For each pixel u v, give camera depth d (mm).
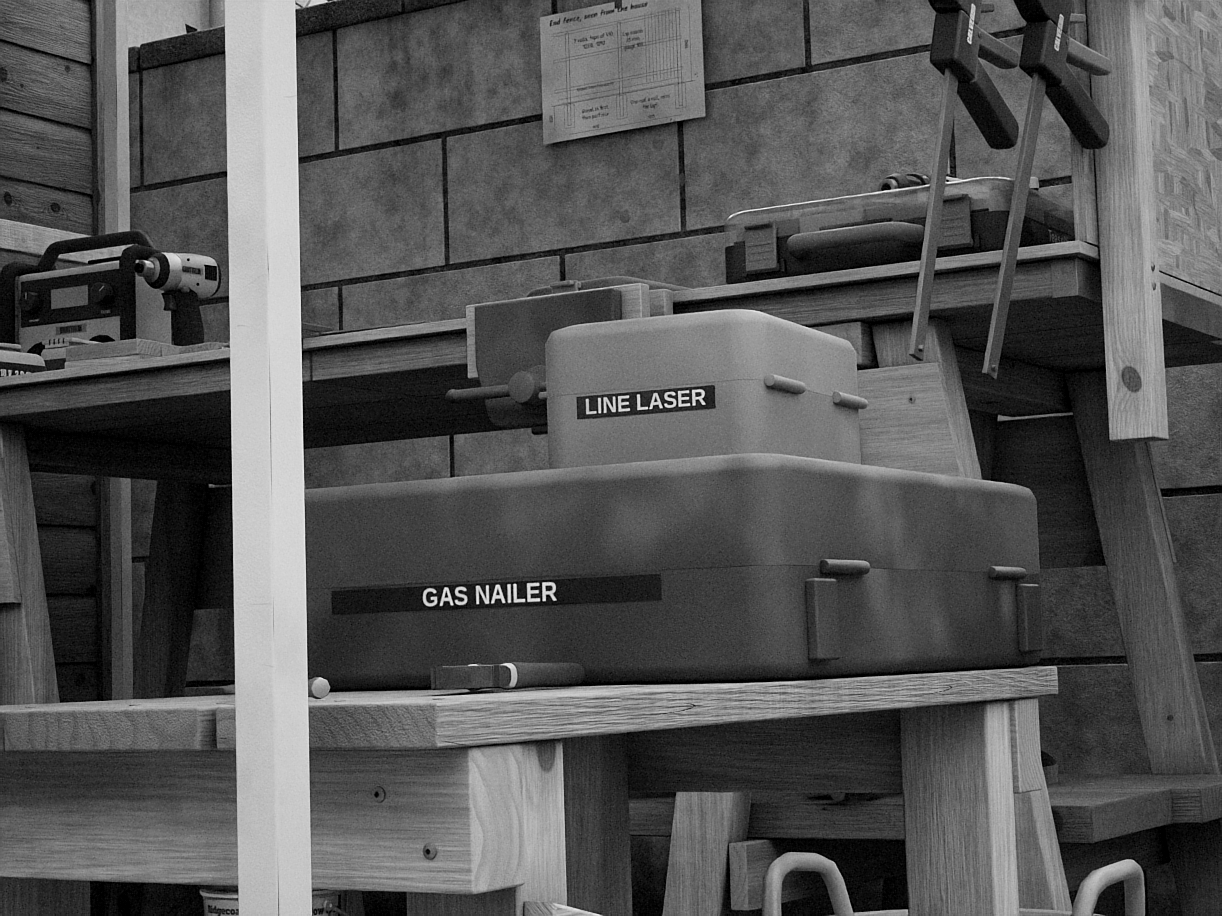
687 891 2390
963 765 1644
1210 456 3061
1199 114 2537
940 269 2242
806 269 2358
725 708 1291
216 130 4045
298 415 1074
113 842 1198
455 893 1082
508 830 1103
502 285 3695
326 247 3896
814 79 3419
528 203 3679
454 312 3742
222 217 4025
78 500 4005
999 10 3268
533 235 3669
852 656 1438
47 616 2964
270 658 1047
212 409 2927
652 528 1404
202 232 4048
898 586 1506
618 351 1583
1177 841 2683
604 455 1582
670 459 1414
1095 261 2222
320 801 1127
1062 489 2835
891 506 1506
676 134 3540
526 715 1119
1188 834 2676
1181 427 3085
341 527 1533
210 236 4037
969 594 1607
